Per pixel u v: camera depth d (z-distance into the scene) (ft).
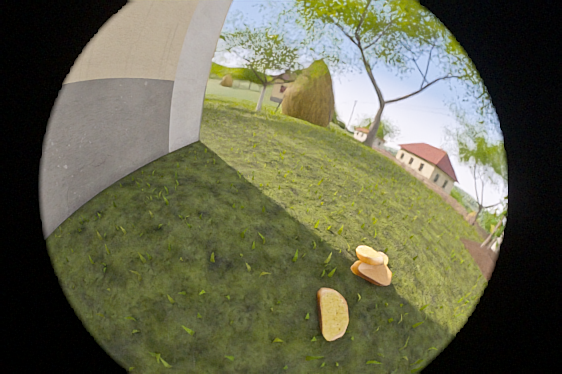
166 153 2.093
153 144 1.729
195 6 0.995
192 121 2.526
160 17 0.711
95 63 0.406
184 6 0.853
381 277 0.976
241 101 35.004
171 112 1.865
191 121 2.494
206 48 1.857
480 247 1.433
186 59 1.593
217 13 1.468
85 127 0.616
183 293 0.653
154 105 1.469
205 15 1.291
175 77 1.594
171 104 1.789
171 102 1.770
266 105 39.765
